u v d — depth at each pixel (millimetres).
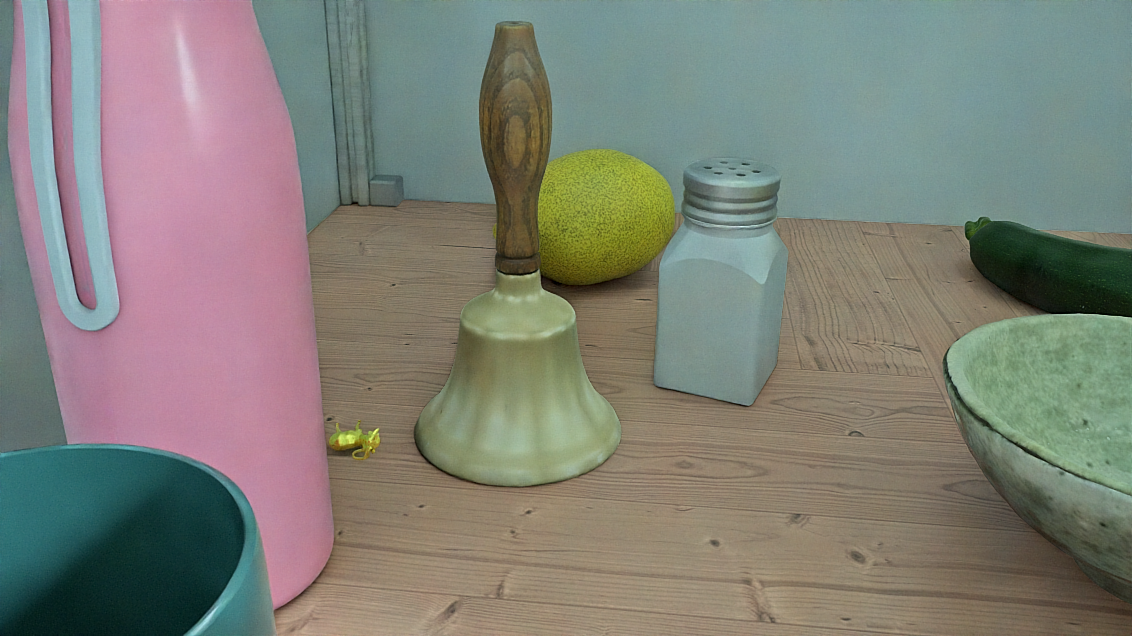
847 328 500
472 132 669
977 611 304
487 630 294
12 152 243
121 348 250
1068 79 613
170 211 239
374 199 676
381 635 291
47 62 228
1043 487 270
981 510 354
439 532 338
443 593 309
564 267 516
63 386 264
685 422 410
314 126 624
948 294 544
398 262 579
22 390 355
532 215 360
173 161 236
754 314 405
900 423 411
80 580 204
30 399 360
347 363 456
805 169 653
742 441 396
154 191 236
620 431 397
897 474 375
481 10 637
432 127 671
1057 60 609
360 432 387
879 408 423
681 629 295
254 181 251
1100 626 299
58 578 202
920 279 564
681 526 343
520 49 333
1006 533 342
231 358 259
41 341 364
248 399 266
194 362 254
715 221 401
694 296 413
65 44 228
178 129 235
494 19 639
